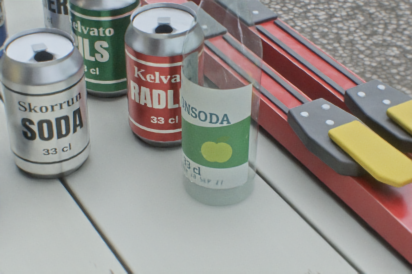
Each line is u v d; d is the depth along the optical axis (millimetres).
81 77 691
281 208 703
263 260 655
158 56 705
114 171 739
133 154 758
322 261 655
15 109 686
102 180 729
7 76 673
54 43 693
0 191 716
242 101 645
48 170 715
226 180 684
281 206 705
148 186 723
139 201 708
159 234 677
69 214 694
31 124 689
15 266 647
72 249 662
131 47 714
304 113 728
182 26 718
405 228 639
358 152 674
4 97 692
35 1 983
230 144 664
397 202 660
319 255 660
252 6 897
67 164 718
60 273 641
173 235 676
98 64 798
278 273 644
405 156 672
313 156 719
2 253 658
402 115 715
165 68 711
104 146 767
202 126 657
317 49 832
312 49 833
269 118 763
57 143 701
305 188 724
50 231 678
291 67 822
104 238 680
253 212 699
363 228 685
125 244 667
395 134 708
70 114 694
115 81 810
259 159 755
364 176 684
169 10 740
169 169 742
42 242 668
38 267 646
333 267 650
